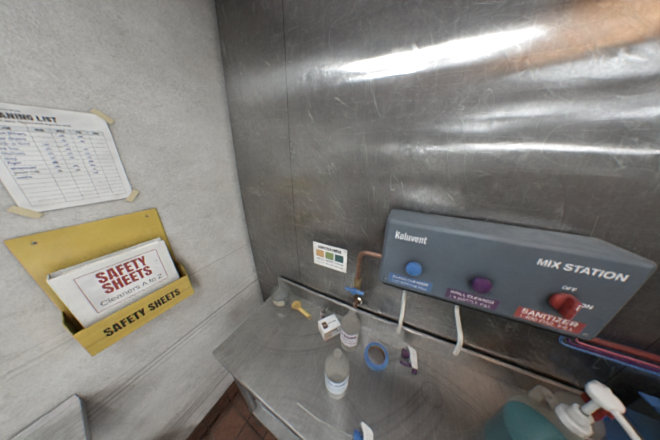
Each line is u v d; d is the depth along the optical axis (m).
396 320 0.697
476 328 0.540
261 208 0.887
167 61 0.542
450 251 0.398
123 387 0.544
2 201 0.319
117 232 0.497
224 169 0.825
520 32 0.302
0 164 0.310
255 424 0.931
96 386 0.482
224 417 0.953
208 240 0.799
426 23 0.368
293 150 0.677
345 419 0.459
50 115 0.355
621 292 0.264
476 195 0.434
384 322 0.702
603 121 0.285
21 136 0.326
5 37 0.292
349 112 0.528
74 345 0.436
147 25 0.477
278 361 0.615
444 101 0.404
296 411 0.476
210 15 0.628
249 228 1.004
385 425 0.444
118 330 0.471
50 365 0.399
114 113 0.455
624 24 0.239
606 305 0.280
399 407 0.482
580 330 0.310
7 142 0.313
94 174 0.436
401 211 0.516
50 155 0.365
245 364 0.599
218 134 0.764
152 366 0.624
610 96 0.271
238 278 0.998
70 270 0.405
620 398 0.393
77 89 0.386
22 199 0.339
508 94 0.342
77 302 0.401
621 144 0.282
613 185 0.302
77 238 0.422
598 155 0.301
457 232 0.380
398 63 0.423
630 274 0.253
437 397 0.500
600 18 0.249
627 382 0.376
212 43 0.658
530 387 0.485
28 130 0.333
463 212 0.462
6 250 0.330
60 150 0.377
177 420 0.730
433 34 0.369
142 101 0.506
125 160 0.495
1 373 0.335
